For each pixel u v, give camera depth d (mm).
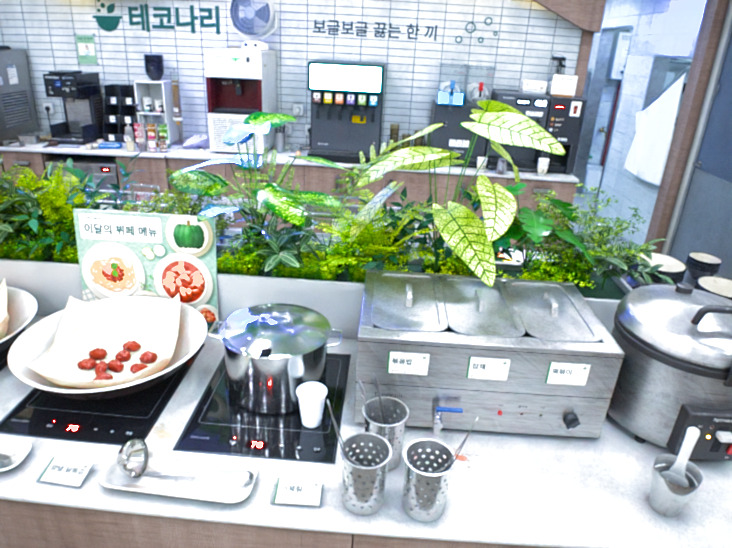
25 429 1158
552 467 1140
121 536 1041
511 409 1190
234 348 1205
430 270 1676
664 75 5020
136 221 1490
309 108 4327
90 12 4097
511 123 1399
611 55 6749
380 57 4139
